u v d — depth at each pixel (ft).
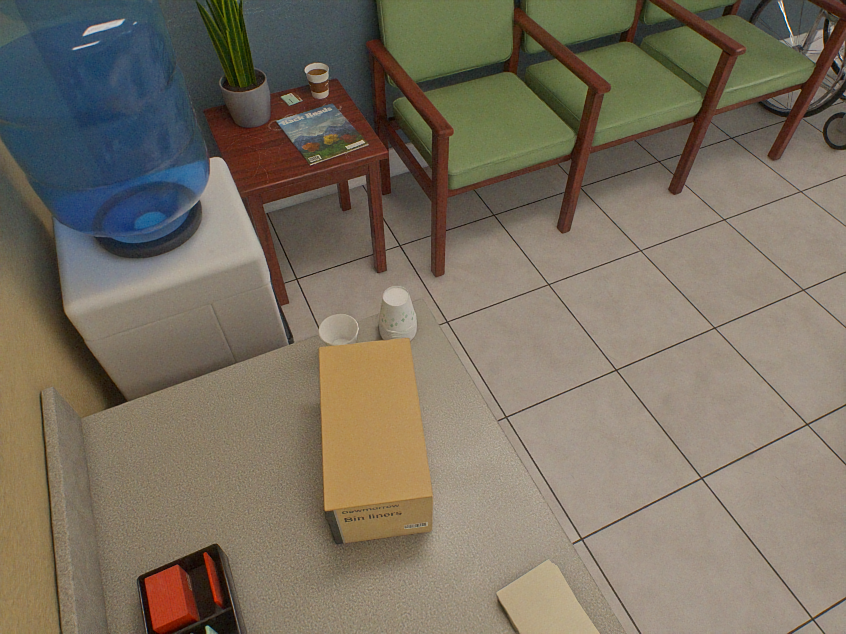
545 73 7.800
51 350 3.175
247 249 3.466
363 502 2.372
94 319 3.290
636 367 6.840
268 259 6.740
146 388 3.854
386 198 8.611
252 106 6.293
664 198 8.634
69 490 2.559
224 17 5.674
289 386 3.163
